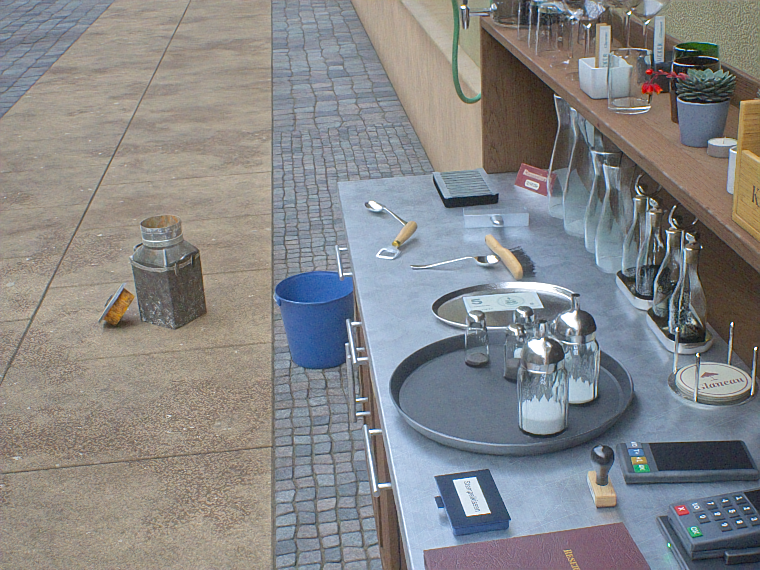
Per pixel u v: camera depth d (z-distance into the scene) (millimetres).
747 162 1094
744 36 1750
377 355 1742
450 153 5082
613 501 1315
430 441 1488
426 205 2424
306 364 3670
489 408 1552
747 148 1108
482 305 1885
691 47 1761
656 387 1593
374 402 2281
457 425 1513
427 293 1964
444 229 2272
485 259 2082
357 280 2040
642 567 1180
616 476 1383
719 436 1458
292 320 3599
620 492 1350
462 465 1428
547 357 1424
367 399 2424
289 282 3753
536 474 1398
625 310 1848
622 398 1558
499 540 1239
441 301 1906
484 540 1275
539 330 1435
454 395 1594
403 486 1390
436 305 1889
